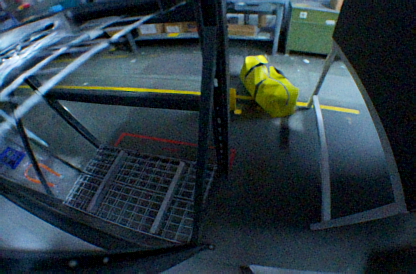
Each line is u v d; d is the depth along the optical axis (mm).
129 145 1639
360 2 661
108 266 163
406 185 402
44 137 1823
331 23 1816
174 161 1284
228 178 1352
